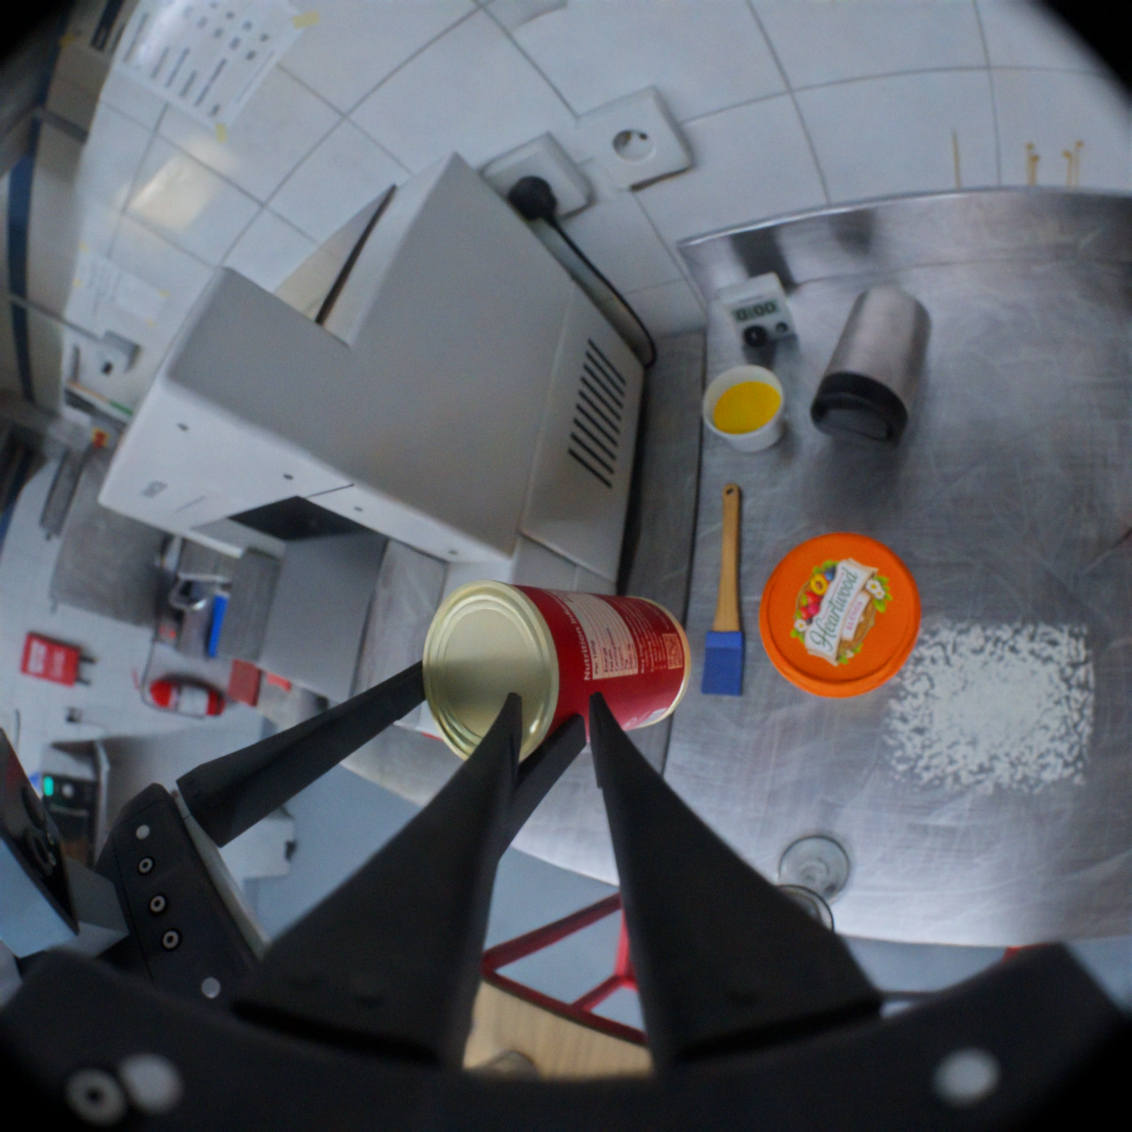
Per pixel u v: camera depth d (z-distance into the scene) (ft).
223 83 0.997
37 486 5.011
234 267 2.019
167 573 4.499
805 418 1.513
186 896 0.331
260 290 0.793
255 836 6.687
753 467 1.579
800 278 1.636
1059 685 0.838
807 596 1.022
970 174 0.942
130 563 4.803
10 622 4.610
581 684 0.588
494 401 1.346
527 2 0.828
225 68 0.936
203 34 0.767
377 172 1.501
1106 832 0.611
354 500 1.095
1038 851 0.728
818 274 1.587
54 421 3.993
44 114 0.776
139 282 2.055
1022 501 1.019
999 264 1.157
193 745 7.065
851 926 0.959
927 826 0.949
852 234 1.354
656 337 2.265
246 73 0.981
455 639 0.670
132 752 6.125
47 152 0.990
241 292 0.759
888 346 1.128
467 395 1.262
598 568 1.771
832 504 1.384
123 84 0.843
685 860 0.229
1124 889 0.500
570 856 1.674
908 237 1.265
